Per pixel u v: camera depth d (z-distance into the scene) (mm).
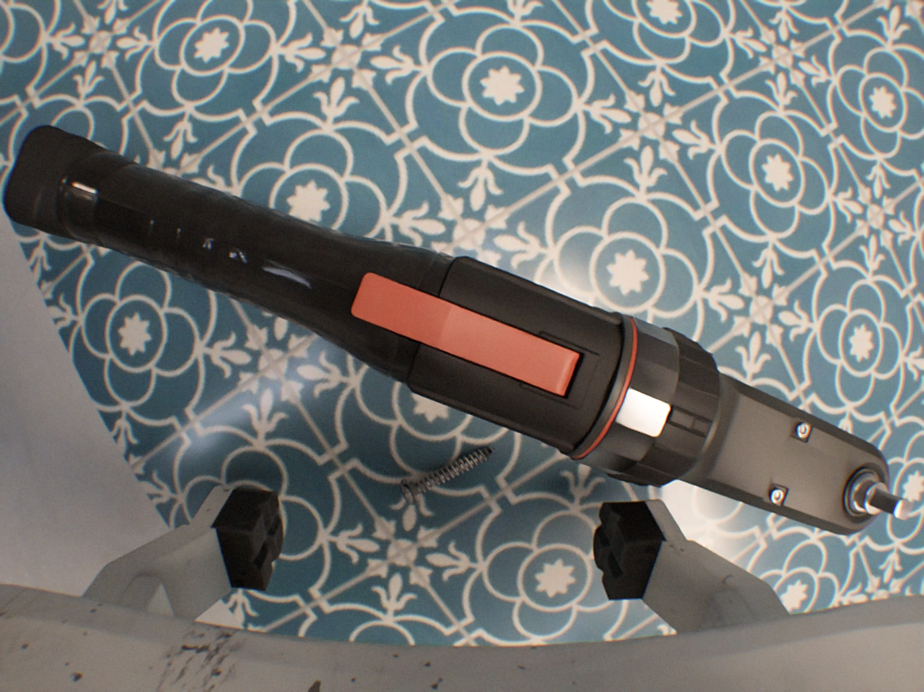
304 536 134
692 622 89
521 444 134
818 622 62
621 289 133
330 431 132
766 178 133
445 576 135
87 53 124
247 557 95
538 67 129
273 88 127
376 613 135
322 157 129
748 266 134
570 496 135
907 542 141
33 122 124
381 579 135
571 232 132
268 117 128
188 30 125
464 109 129
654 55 130
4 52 123
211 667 53
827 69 132
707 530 137
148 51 125
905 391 138
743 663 56
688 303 134
